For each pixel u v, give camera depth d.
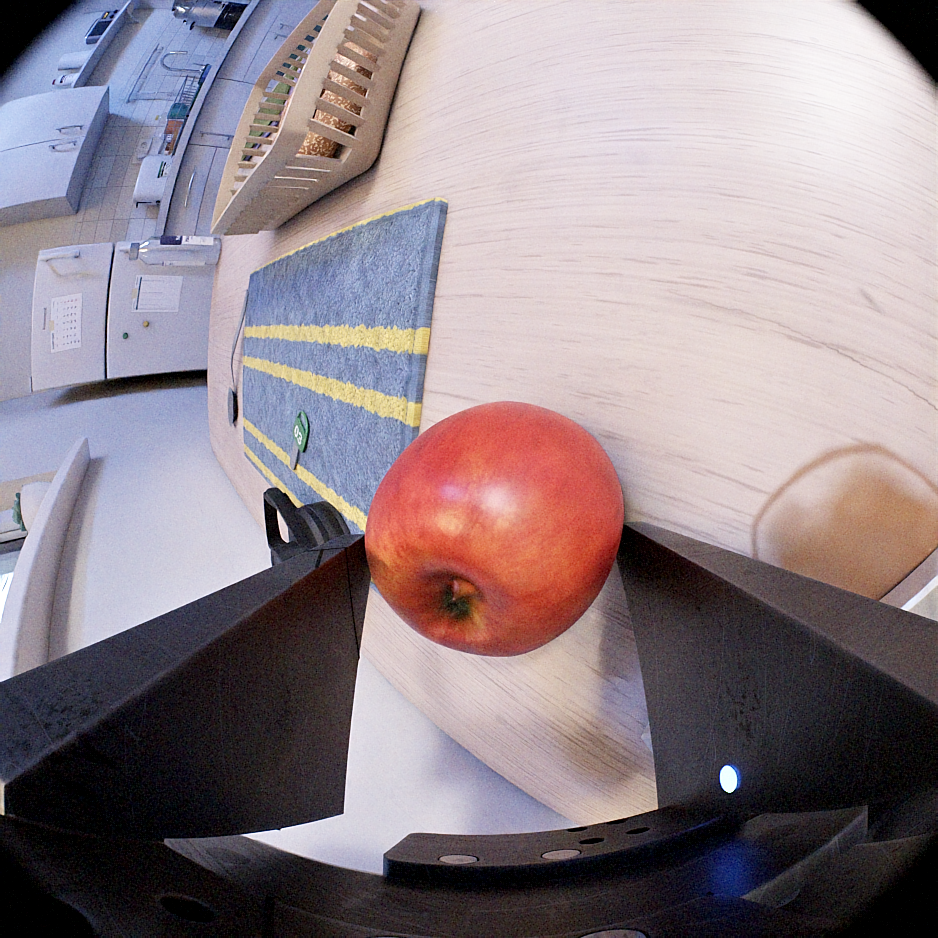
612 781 0.114
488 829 0.132
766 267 0.062
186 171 0.825
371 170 0.160
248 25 0.511
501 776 0.170
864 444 0.051
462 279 0.131
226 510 0.422
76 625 0.166
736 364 0.075
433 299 0.142
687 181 0.069
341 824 0.122
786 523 0.070
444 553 0.067
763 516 0.075
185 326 1.087
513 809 0.146
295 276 0.226
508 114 0.099
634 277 0.089
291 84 0.185
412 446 0.084
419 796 0.151
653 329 0.089
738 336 0.073
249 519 0.414
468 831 0.131
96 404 0.822
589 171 0.088
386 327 0.160
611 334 0.098
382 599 0.210
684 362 0.085
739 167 0.056
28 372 0.814
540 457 0.069
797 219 0.051
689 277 0.078
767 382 0.069
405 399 0.158
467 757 0.183
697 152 0.063
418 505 0.069
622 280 0.091
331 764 0.053
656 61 0.055
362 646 0.247
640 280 0.088
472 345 0.134
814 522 0.064
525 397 0.122
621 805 0.110
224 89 0.701
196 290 1.066
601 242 0.093
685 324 0.082
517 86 0.092
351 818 0.128
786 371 0.065
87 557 0.245
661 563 0.065
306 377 0.226
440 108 0.119
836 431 0.057
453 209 0.127
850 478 0.055
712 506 0.085
